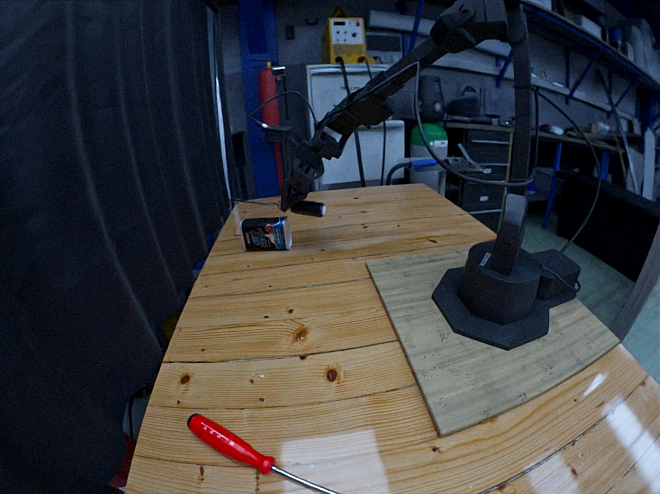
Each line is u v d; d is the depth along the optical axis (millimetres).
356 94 436
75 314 213
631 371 221
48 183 171
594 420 190
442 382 291
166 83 426
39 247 170
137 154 370
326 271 550
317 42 1787
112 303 267
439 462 212
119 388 264
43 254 175
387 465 218
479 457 206
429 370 310
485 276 345
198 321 430
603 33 1483
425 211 799
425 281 477
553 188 2064
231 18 1577
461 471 197
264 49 1551
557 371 262
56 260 190
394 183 2440
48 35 119
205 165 684
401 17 1630
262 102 1540
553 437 196
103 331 248
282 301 474
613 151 1966
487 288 345
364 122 454
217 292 504
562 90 2067
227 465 218
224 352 370
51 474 99
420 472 206
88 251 233
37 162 154
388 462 221
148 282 390
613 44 1423
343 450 239
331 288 500
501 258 333
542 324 331
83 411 170
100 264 252
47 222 176
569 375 251
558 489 141
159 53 384
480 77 2037
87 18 178
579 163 2575
